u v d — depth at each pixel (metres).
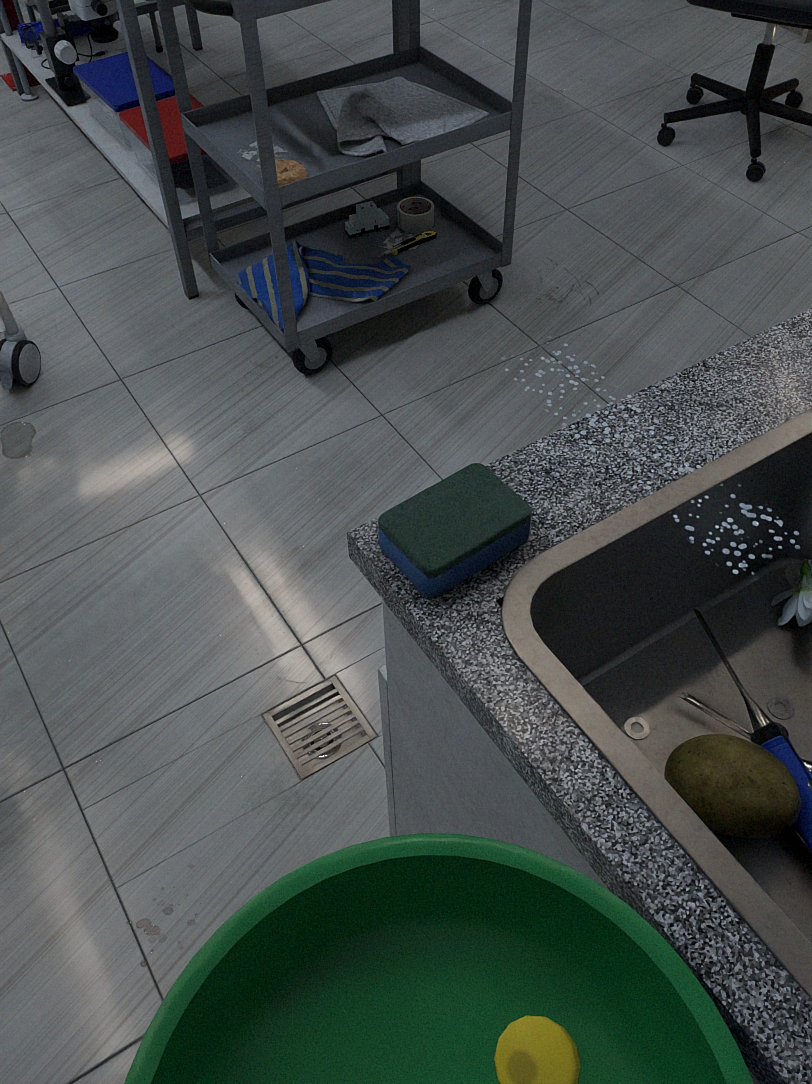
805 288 2.386
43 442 2.056
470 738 0.651
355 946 0.528
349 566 1.812
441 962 0.527
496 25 3.519
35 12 3.678
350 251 2.300
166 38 1.870
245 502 1.927
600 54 3.334
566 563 0.652
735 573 0.831
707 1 2.507
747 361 0.799
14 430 2.083
